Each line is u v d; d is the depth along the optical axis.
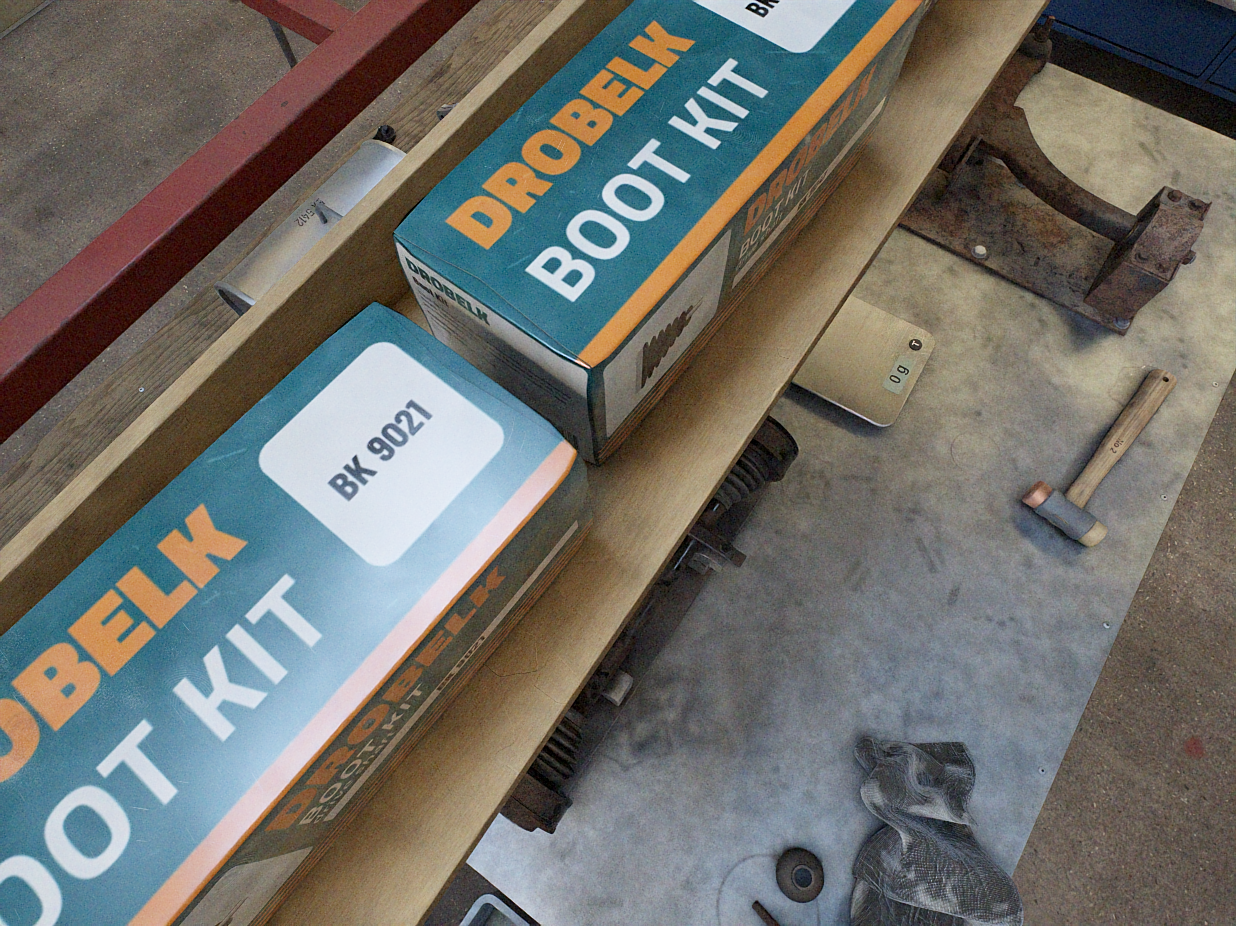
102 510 0.229
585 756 0.854
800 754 0.859
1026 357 1.049
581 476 0.204
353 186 1.142
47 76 2.517
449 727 0.240
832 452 0.999
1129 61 2.477
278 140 0.568
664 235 0.219
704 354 0.290
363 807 0.228
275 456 0.194
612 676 0.810
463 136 0.279
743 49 0.247
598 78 0.243
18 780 0.166
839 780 0.848
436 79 1.430
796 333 0.293
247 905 0.189
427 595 0.180
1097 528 0.919
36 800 0.164
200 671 0.174
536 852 0.825
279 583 0.182
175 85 2.496
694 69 0.244
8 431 0.511
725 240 0.229
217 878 0.161
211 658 0.175
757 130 0.234
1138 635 1.782
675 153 0.231
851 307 1.063
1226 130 2.361
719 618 0.918
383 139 1.358
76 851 0.161
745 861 0.819
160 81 2.504
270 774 0.165
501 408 0.199
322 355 0.206
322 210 1.071
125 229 0.532
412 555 0.184
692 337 0.263
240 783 0.165
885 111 0.336
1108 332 1.063
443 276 0.216
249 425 0.198
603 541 0.262
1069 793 1.656
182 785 0.165
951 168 1.084
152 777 0.166
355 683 0.172
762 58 0.245
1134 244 0.991
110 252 0.525
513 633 0.251
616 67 0.244
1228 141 1.189
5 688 0.173
